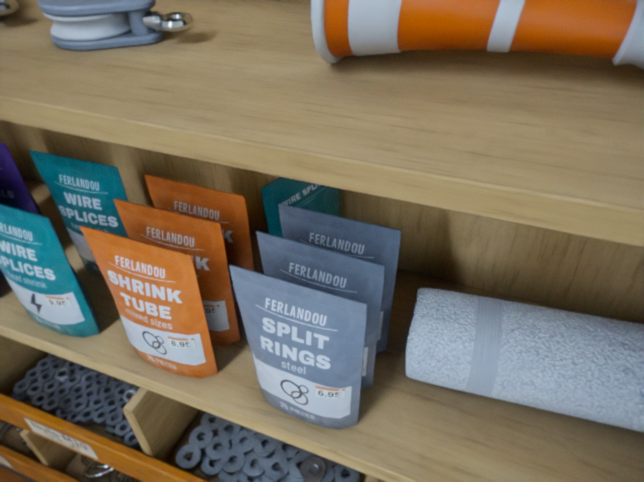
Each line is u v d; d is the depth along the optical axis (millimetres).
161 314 418
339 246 416
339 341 356
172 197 464
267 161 248
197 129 258
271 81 301
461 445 405
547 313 402
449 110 262
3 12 385
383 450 404
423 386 447
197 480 562
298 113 267
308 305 352
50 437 654
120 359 484
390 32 273
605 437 407
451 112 260
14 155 722
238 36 365
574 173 213
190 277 388
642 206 194
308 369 379
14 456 819
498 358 381
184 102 283
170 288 401
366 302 381
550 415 422
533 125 246
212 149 258
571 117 250
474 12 258
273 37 361
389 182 228
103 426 663
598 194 201
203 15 407
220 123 262
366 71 307
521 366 377
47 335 511
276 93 288
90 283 567
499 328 390
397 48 287
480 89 280
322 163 236
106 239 402
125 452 591
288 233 434
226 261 427
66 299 472
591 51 259
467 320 397
